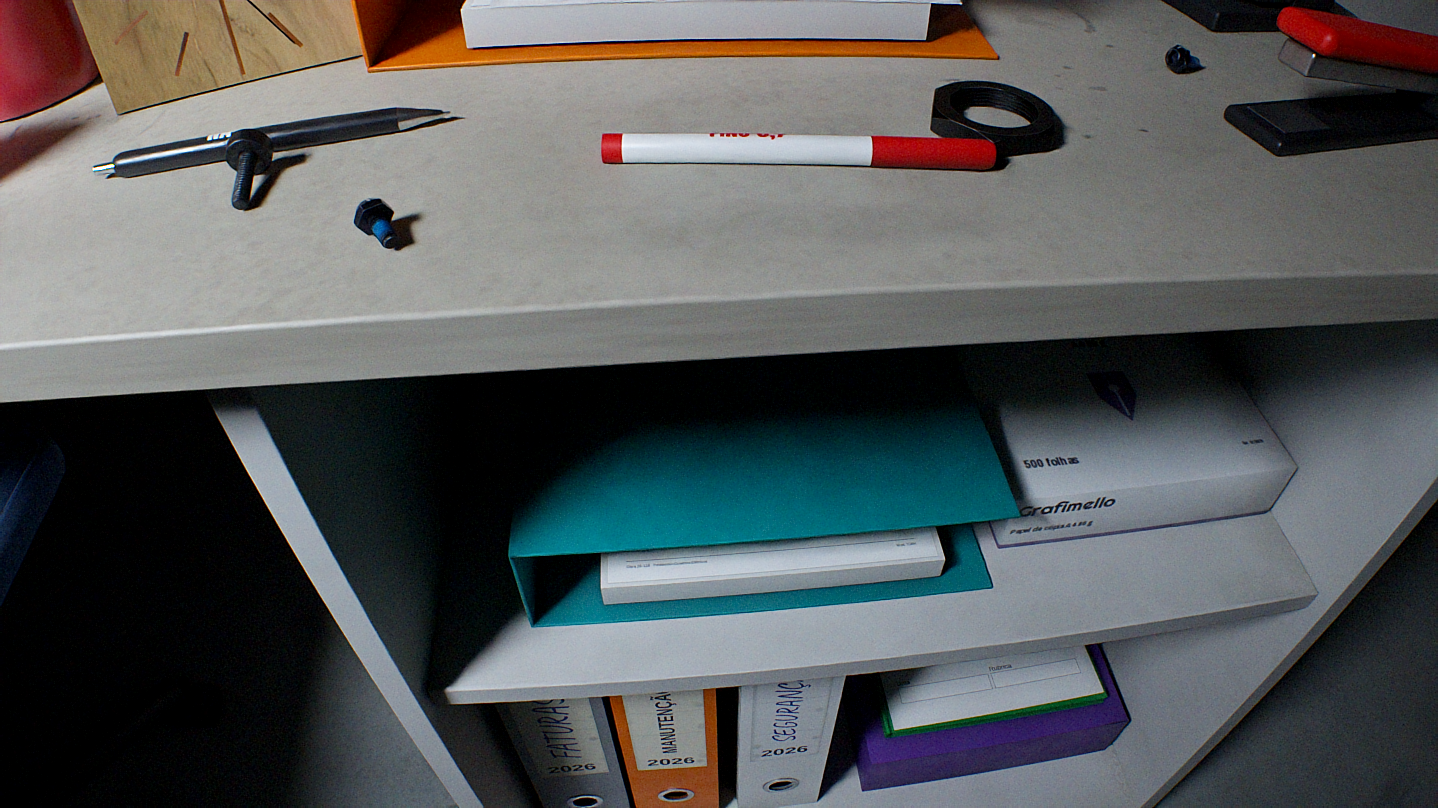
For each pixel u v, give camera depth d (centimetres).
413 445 49.3
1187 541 56.2
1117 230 28.3
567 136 31.9
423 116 31.9
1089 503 53.5
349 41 36.8
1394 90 39.8
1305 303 27.9
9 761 79.9
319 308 24.2
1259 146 33.6
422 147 31.2
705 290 25.2
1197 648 67.9
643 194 28.9
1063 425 56.9
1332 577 51.8
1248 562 54.9
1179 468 54.2
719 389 55.2
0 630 91.7
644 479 49.7
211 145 30.0
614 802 73.5
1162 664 73.5
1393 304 28.5
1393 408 46.2
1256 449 55.5
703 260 26.2
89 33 31.2
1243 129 34.2
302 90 35.1
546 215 27.9
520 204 28.4
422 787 83.3
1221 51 41.4
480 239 26.9
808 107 34.0
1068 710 78.4
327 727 87.3
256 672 91.4
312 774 83.3
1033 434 56.2
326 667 92.6
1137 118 34.7
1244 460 54.8
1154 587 53.5
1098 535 56.2
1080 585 53.7
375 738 86.9
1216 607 52.4
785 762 70.6
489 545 54.9
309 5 35.0
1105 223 28.5
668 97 34.4
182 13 32.6
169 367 24.2
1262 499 56.4
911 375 56.6
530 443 51.4
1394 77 33.2
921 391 55.5
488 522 56.3
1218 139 33.8
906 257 26.6
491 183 29.3
